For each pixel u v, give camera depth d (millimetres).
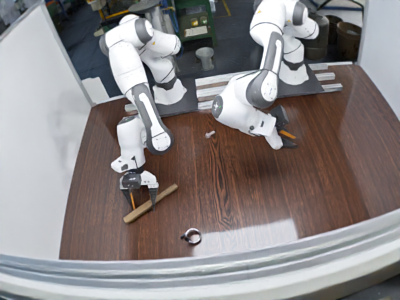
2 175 774
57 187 1149
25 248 813
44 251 930
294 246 139
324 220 935
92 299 146
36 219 935
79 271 151
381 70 1225
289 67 1322
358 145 1109
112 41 884
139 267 147
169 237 1018
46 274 150
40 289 142
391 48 1052
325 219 937
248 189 1090
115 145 1385
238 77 816
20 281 146
